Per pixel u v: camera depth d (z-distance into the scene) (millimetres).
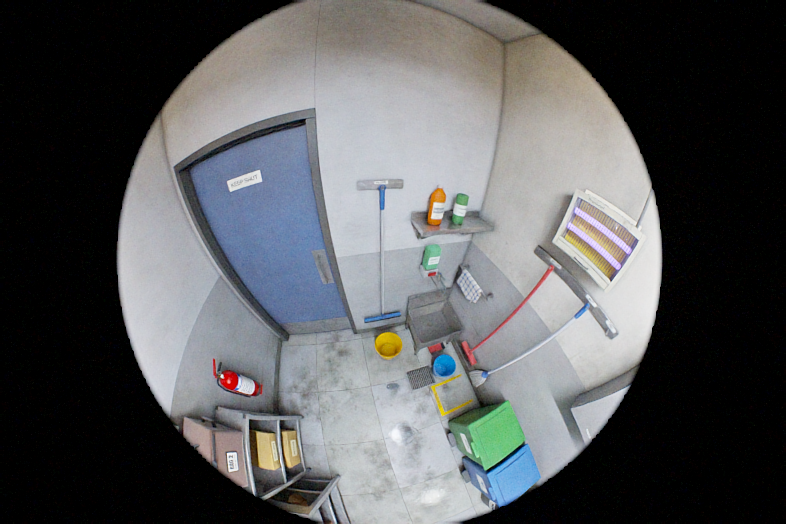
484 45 275
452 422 887
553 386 429
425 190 892
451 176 864
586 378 246
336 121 544
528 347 696
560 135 333
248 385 642
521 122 508
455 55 357
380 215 879
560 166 406
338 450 739
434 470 574
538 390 524
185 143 246
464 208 872
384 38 281
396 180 803
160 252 276
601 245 283
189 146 274
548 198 532
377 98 510
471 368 1310
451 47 320
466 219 1018
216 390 416
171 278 349
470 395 1185
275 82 316
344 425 965
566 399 305
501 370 904
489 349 1077
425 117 610
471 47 304
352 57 338
